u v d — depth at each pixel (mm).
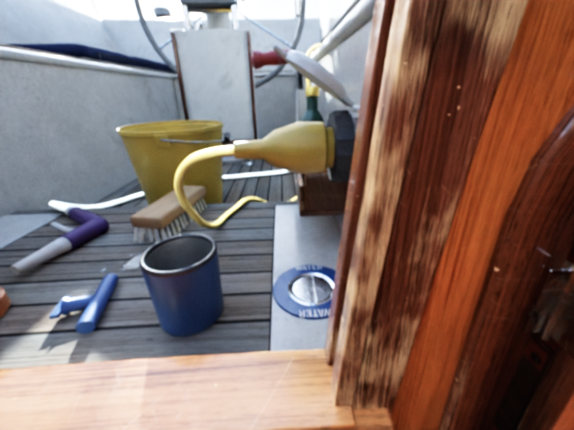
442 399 243
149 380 237
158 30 1737
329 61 585
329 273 405
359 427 207
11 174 652
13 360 289
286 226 551
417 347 215
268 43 1778
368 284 168
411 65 120
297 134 290
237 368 245
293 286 381
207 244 333
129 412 215
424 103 127
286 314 336
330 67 576
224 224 565
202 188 627
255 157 312
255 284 389
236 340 302
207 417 210
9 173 648
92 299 342
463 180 143
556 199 159
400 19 118
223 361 252
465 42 117
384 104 132
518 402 1226
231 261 442
